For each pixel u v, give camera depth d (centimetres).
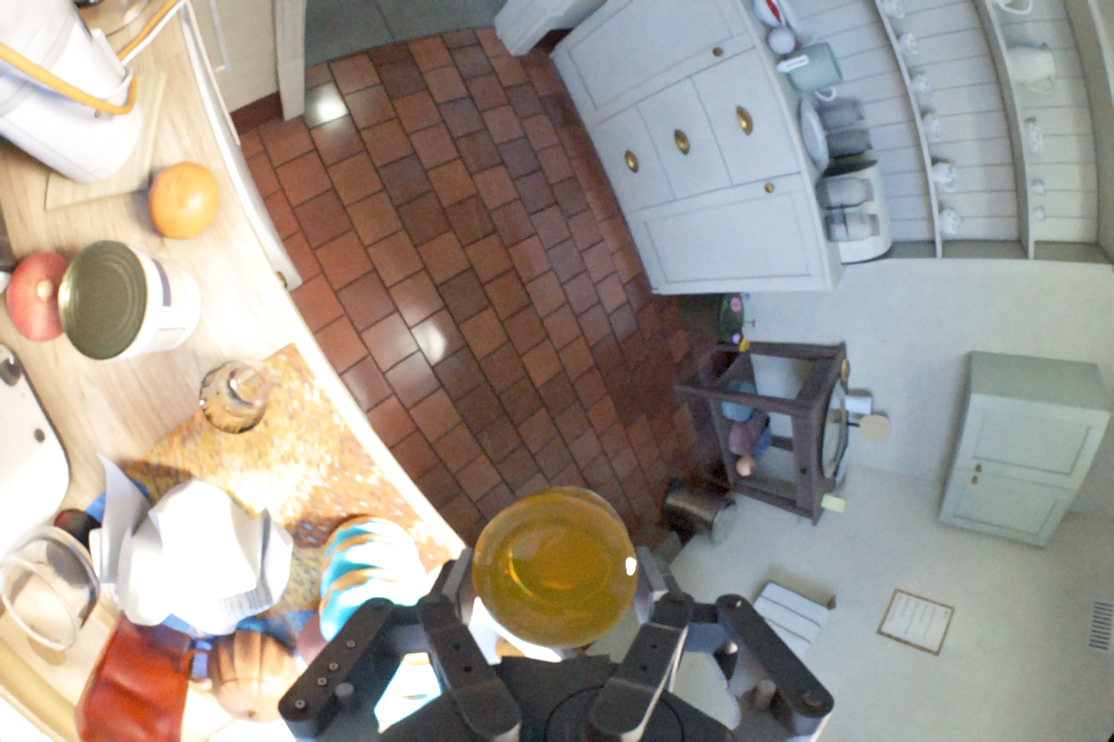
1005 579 72.0
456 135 120.7
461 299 129.1
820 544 150.8
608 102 131.3
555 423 155.4
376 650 9.7
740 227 123.0
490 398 138.5
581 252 155.3
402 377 120.1
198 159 21.1
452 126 119.4
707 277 147.8
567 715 6.5
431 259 121.8
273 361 27.1
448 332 127.6
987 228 73.6
